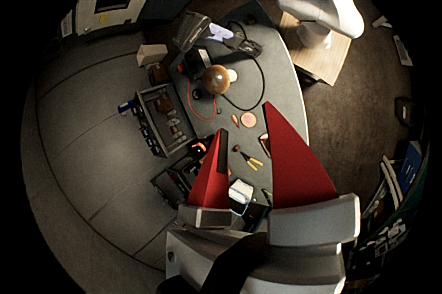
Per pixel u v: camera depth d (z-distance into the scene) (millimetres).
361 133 645
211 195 58
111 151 1433
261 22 277
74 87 678
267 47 337
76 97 771
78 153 892
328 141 956
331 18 73
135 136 1811
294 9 118
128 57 1479
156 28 1338
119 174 1515
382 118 387
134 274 705
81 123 940
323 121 910
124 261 839
